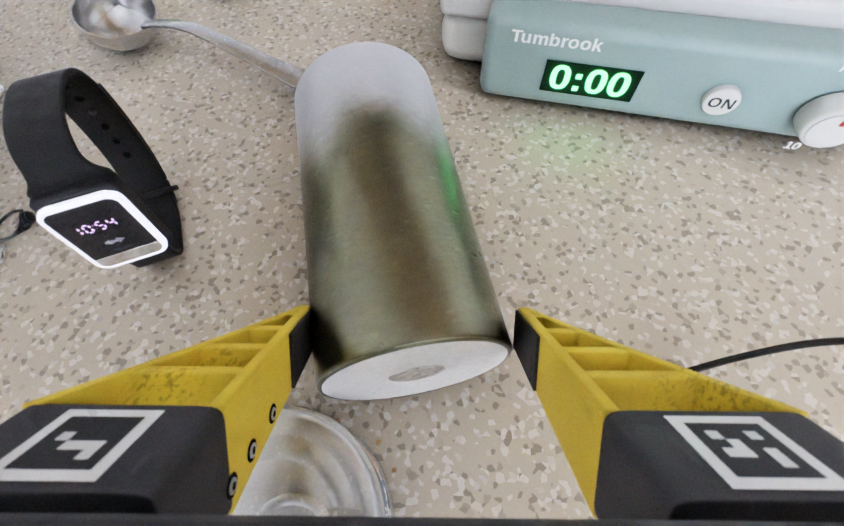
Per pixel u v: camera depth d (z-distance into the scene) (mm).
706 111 228
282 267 213
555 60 228
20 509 61
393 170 153
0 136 266
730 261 207
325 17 316
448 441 172
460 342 127
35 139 148
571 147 246
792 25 207
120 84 287
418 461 168
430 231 142
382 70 181
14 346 198
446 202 154
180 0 334
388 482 165
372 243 138
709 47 205
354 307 130
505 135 252
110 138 207
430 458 169
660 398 97
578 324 194
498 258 212
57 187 157
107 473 64
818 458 69
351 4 323
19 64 301
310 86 188
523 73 240
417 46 296
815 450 71
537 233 218
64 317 204
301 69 268
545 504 160
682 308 196
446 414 177
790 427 77
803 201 222
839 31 203
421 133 169
